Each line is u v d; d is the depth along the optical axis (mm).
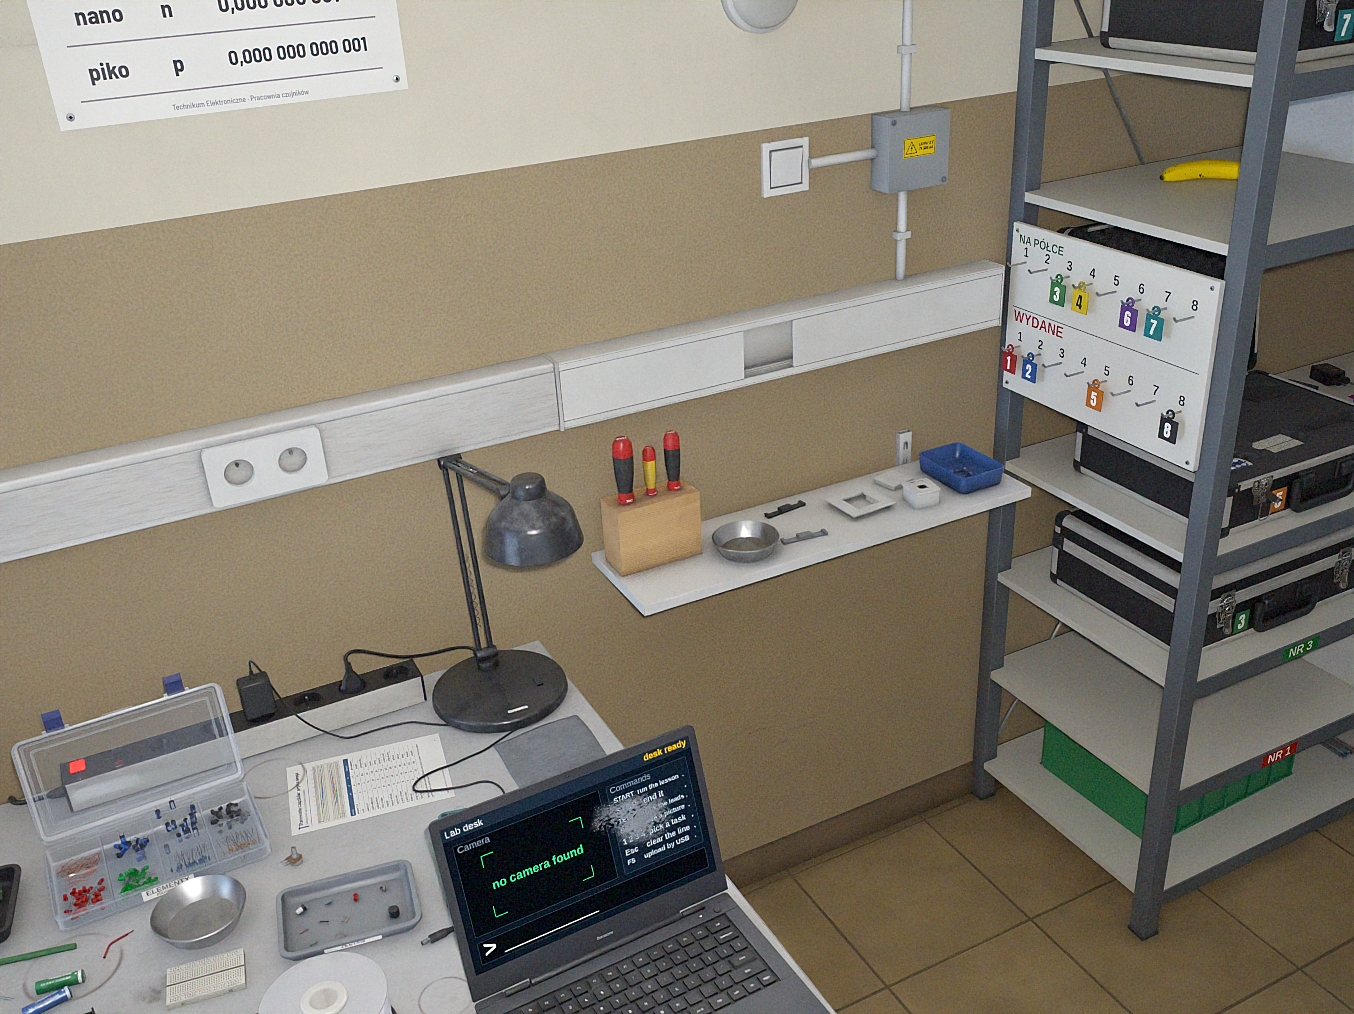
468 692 1844
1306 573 2229
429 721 1825
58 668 1733
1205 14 1804
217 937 1449
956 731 2656
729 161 1906
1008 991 2261
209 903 1512
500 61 1693
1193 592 2019
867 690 2485
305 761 1757
